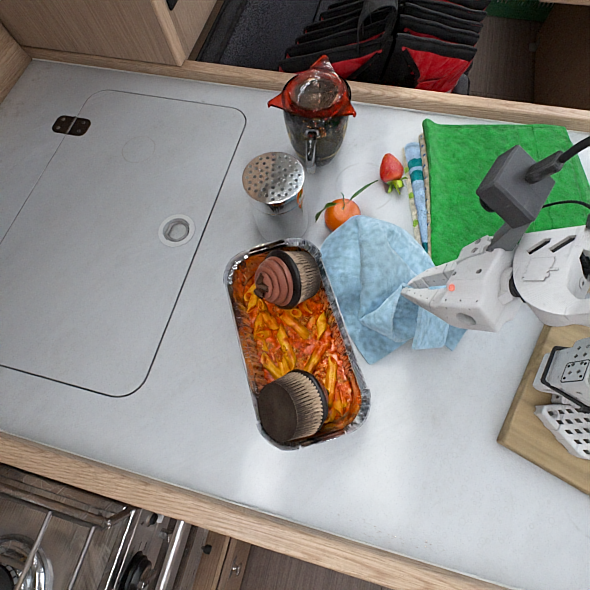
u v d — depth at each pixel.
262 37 0.716
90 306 0.427
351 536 0.329
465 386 0.369
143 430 0.373
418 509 0.333
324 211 0.455
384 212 0.449
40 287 0.441
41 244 0.463
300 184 0.355
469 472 0.341
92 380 0.395
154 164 0.499
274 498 0.343
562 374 0.287
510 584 0.309
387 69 0.517
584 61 1.267
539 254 0.216
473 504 0.332
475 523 0.326
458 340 0.382
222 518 0.323
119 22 0.491
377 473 0.346
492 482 0.337
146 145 0.512
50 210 0.481
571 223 0.396
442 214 0.407
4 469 0.397
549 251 0.212
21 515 0.394
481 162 0.433
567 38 1.439
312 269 0.342
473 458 0.345
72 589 0.340
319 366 0.362
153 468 0.359
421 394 0.369
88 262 0.449
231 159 0.496
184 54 0.535
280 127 0.509
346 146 0.490
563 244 0.211
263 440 0.363
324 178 0.473
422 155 0.445
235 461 0.357
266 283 0.327
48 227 0.472
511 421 0.341
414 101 0.492
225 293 0.423
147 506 0.330
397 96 0.492
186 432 0.370
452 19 0.545
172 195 0.478
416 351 0.385
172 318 0.416
